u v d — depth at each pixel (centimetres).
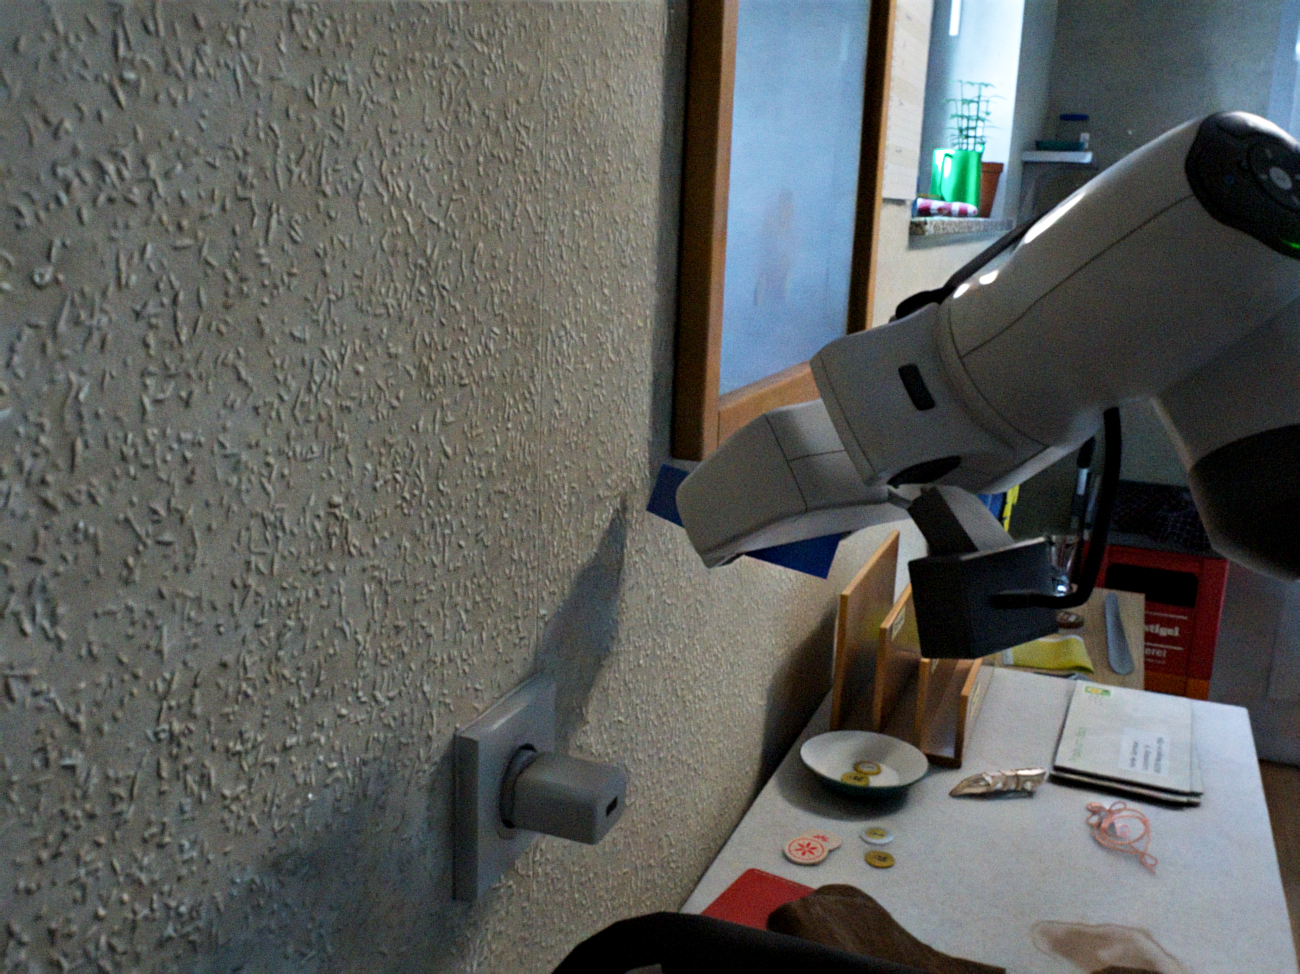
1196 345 46.5
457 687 54.9
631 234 67.4
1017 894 88.6
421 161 47.3
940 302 54.4
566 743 67.3
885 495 56.6
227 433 38.8
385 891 51.2
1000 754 111.5
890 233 135.2
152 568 36.4
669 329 74.6
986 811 100.8
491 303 53.7
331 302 43.0
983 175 221.6
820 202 100.0
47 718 33.4
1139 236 45.0
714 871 90.1
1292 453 49.0
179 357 36.5
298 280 41.2
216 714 39.9
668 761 84.3
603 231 63.9
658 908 86.1
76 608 33.9
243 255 38.5
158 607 36.9
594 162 61.8
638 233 68.3
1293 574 51.3
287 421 41.6
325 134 41.6
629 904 80.2
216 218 37.2
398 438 48.1
